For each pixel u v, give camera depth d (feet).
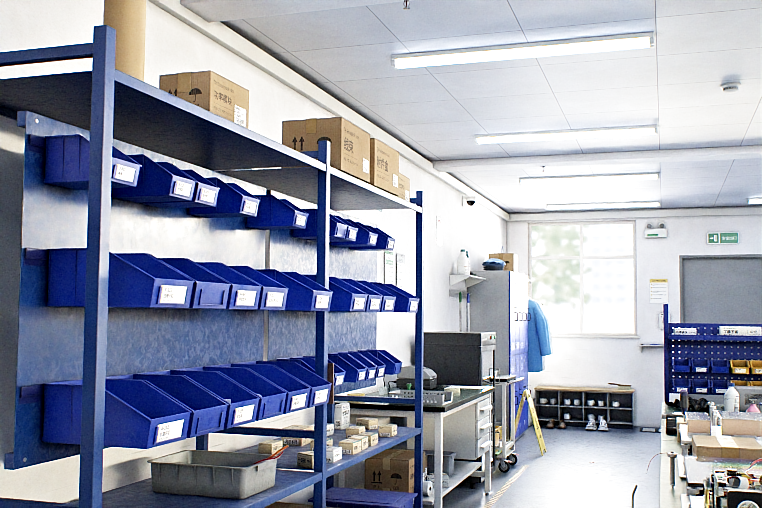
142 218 9.099
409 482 17.035
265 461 10.116
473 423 20.023
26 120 7.456
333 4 11.813
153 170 8.406
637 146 22.460
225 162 11.579
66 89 7.861
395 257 21.682
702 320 34.619
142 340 9.072
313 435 11.525
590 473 24.302
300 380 10.593
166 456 10.414
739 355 17.488
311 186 13.678
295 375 11.294
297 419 15.795
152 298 7.316
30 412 7.460
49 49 7.275
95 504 6.878
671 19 12.876
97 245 6.980
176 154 11.029
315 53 14.714
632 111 18.649
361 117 18.956
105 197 7.048
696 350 17.748
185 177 8.760
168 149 10.697
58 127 7.850
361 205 15.994
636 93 17.148
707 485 6.239
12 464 7.265
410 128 20.549
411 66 14.843
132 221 8.927
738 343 17.508
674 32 13.461
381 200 15.271
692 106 18.160
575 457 27.045
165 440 7.470
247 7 11.959
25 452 7.396
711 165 25.154
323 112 17.185
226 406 8.475
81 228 8.143
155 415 7.929
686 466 7.829
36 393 7.498
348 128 12.434
